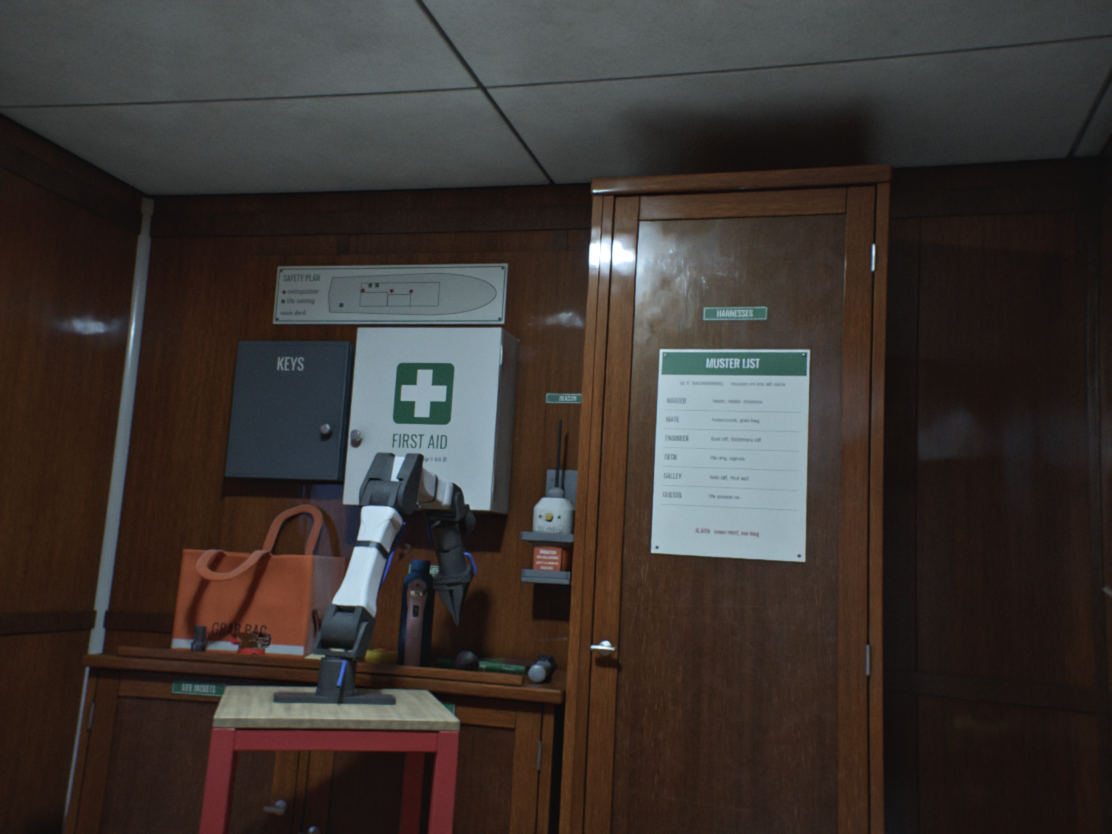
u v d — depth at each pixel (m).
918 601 2.405
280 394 2.772
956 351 2.461
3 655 2.610
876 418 2.046
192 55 2.191
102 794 2.335
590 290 2.225
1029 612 2.349
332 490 2.780
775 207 2.153
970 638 2.370
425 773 2.171
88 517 2.862
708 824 2.023
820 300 2.110
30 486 2.669
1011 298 2.449
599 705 2.098
